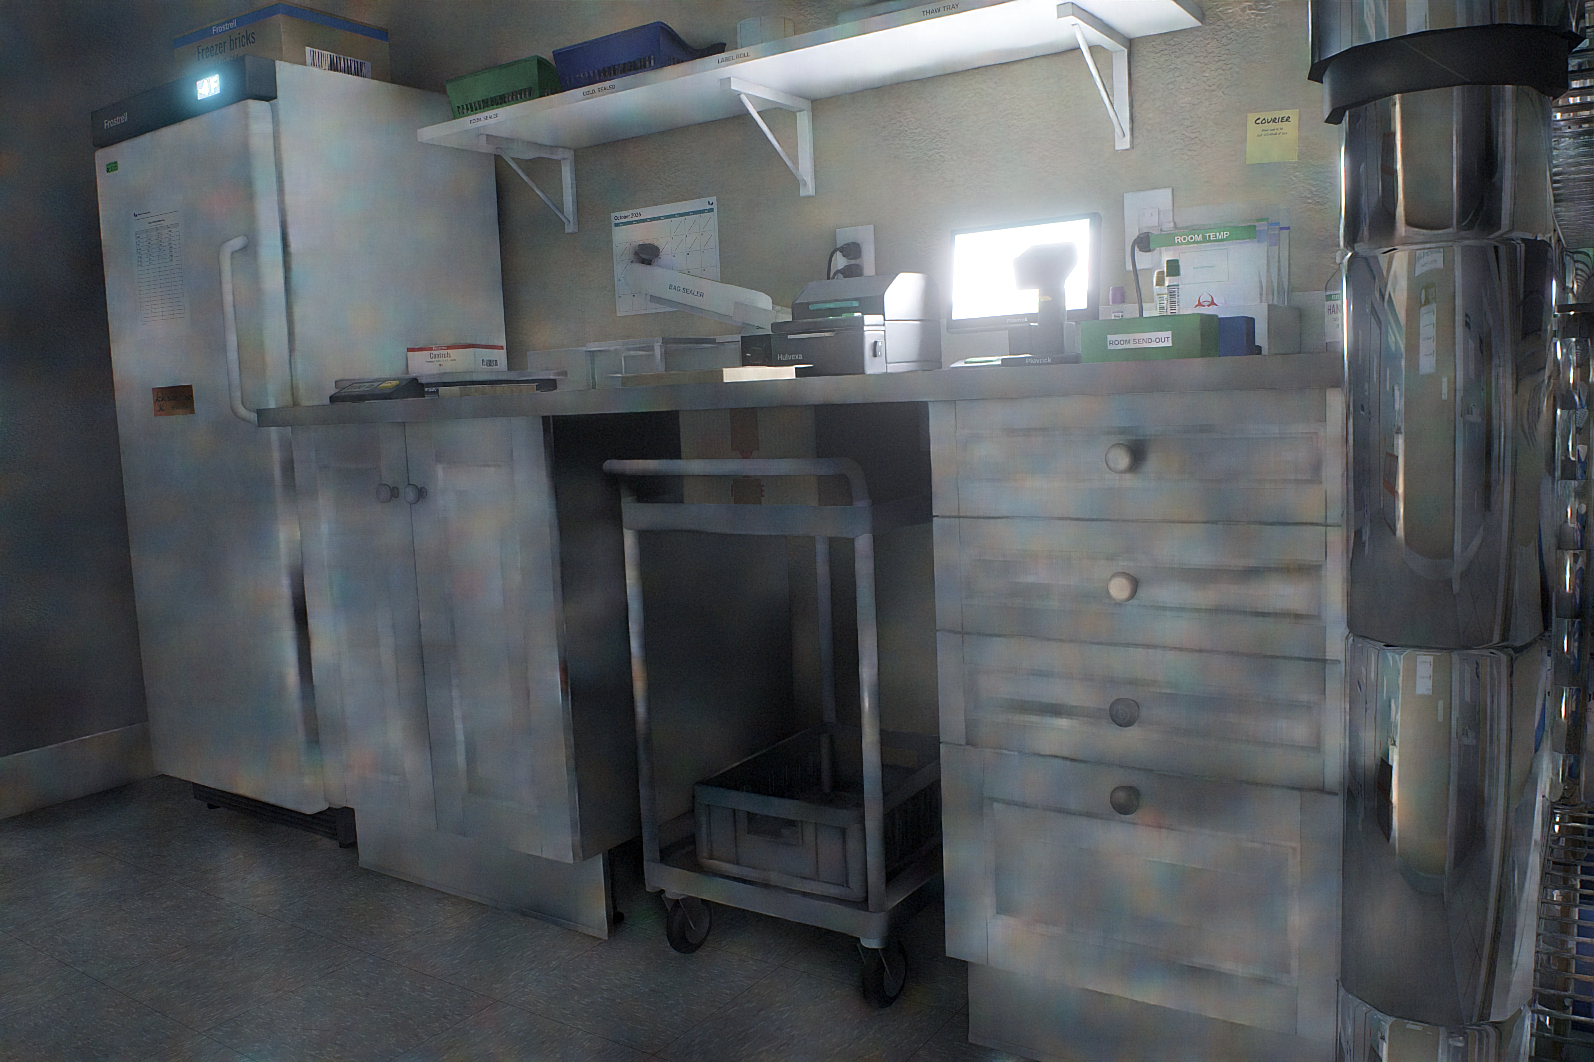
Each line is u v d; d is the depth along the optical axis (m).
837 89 2.209
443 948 2.015
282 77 2.293
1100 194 2.004
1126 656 1.403
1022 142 2.069
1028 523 1.453
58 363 2.850
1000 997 1.620
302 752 2.374
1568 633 0.861
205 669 2.538
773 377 1.811
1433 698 0.151
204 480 2.457
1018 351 2.003
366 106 2.452
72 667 2.894
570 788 1.951
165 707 2.652
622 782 2.051
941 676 1.542
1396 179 0.147
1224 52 1.867
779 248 2.368
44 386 2.825
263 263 2.276
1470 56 0.139
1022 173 2.076
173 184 2.408
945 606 1.528
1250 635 1.321
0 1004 1.847
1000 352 2.115
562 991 1.851
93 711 2.937
